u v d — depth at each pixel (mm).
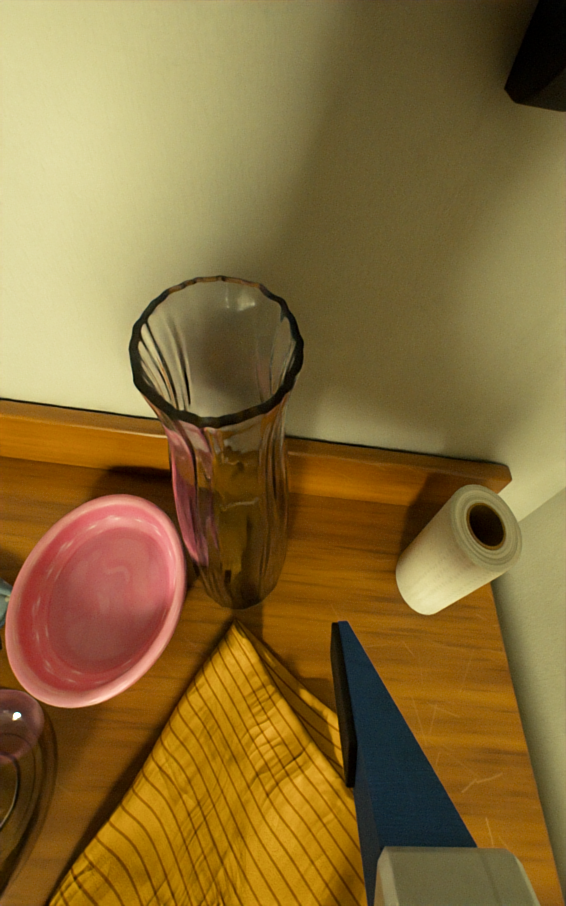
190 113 137
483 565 205
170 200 160
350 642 91
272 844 209
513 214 157
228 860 205
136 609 257
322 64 125
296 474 302
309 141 141
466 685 267
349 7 115
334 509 326
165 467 306
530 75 111
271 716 236
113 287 195
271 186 154
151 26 120
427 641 279
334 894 203
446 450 293
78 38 124
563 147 139
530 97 110
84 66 129
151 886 196
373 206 158
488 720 257
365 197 156
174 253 179
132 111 137
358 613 284
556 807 310
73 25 121
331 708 249
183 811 212
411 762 62
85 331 220
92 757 221
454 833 53
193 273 187
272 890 201
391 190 153
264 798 217
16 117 141
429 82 127
